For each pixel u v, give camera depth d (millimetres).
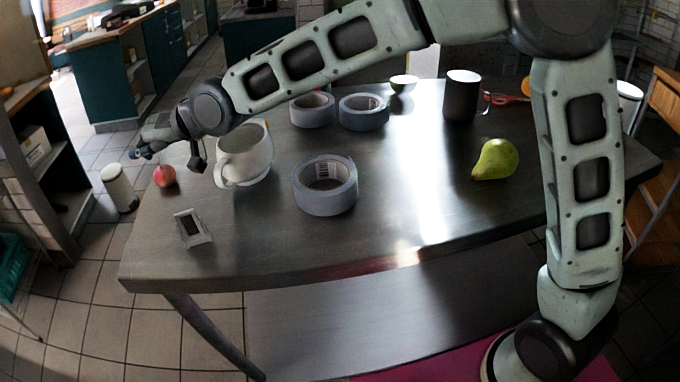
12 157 651
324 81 328
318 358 803
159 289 342
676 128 1014
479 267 1160
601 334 321
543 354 336
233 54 1990
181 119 384
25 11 719
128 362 705
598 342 315
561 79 267
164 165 496
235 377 827
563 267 309
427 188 562
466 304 1013
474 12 274
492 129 755
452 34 284
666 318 993
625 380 786
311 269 402
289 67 334
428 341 885
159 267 350
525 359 373
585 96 276
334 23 301
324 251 428
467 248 489
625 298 1156
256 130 595
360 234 462
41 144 980
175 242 397
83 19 3908
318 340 860
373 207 514
